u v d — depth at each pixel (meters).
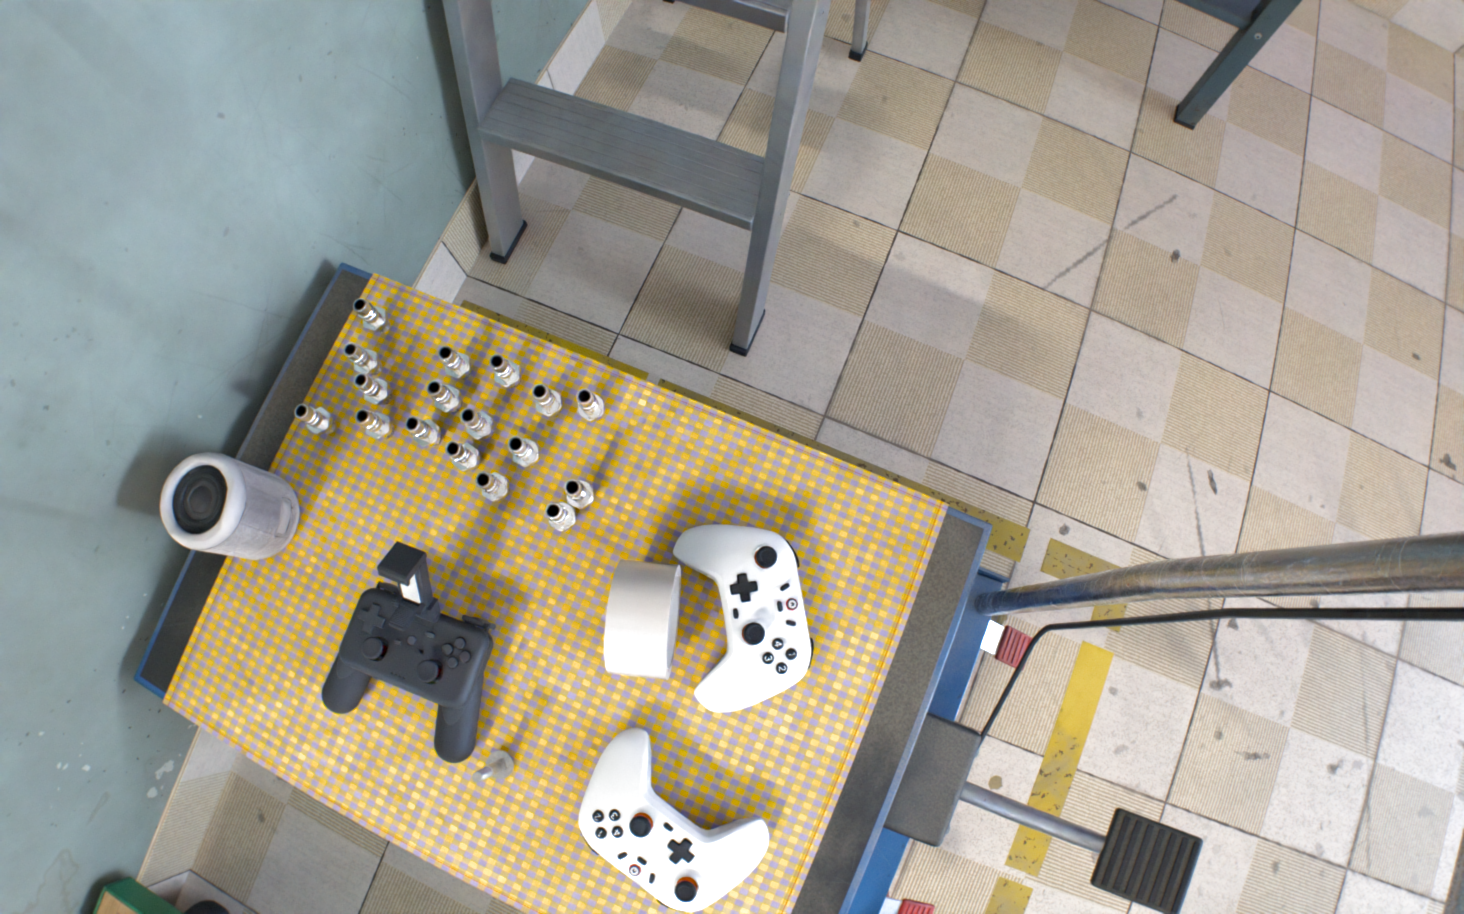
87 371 0.511
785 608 0.613
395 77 0.725
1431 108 1.114
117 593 0.614
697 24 1.136
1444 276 1.034
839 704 0.629
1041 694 0.896
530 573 0.656
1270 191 1.066
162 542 0.653
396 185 0.807
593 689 0.633
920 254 1.036
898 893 0.843
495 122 0.828
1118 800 0.864
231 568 0.657
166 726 0.736
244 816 0.862
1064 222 1.049
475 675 0.596
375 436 0.664
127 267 0.513
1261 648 0.904
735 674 0.596
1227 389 0.988
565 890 0.593
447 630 0.603
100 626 0.604
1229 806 0.857
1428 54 1.145
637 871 0.563
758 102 1.098
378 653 0.583
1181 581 0.404
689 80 1.109
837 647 0.640
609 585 0.653
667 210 1.054
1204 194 1.063
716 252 1.038
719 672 0.598
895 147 1.078
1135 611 0.918
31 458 0.486
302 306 0.736
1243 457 0.965
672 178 0.807
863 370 0.996
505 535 0.664
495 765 0.590
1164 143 1.085
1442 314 1.018
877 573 0.654
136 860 0.742
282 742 0.620
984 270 1.030
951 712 0.761
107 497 0.571
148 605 0.659
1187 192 1.064
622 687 0.633
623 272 1.032
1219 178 1.071
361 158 0.731
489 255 1.027
